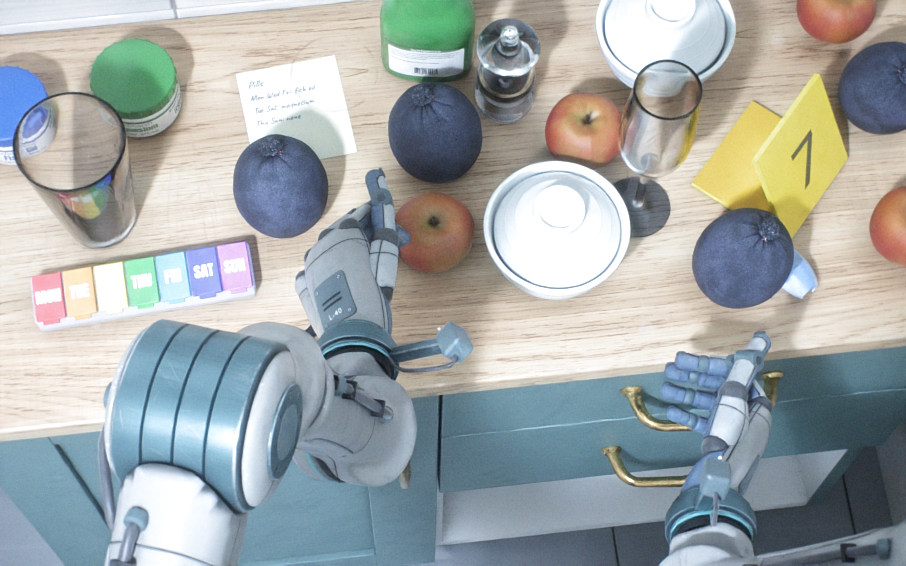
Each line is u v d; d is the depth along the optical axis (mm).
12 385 1485
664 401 1653
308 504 1873
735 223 1449
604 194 1478
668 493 2168
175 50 1608
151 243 1535
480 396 1577
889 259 1502
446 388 1495
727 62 1608
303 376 1030
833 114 1588
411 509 1909
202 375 915
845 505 2275
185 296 1490
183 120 1581
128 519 911
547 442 1734
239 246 1507
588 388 1591
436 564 2242
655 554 2250
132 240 1536
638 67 1527
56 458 1603
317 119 1582
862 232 1545
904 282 1527
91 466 1664
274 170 1460
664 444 1787
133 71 1538
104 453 955
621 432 1731
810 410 1735
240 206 1489
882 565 1073
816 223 1548
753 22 1624
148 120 1545
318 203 1489
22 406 1479
